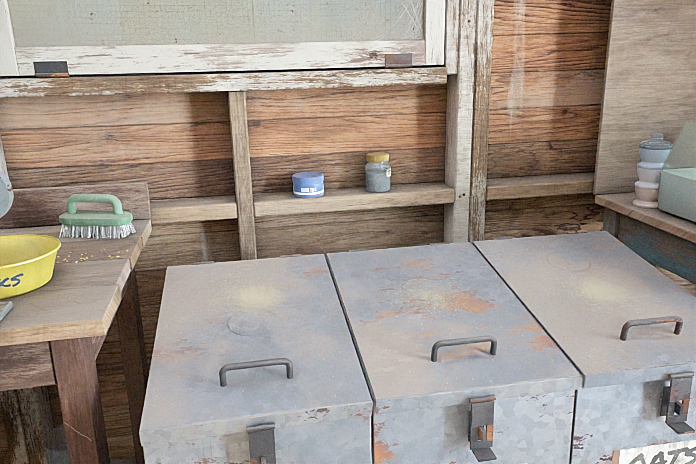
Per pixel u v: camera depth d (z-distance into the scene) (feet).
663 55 5.392
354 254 4.715
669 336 3.765
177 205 5.086
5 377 3.184
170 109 5.084
